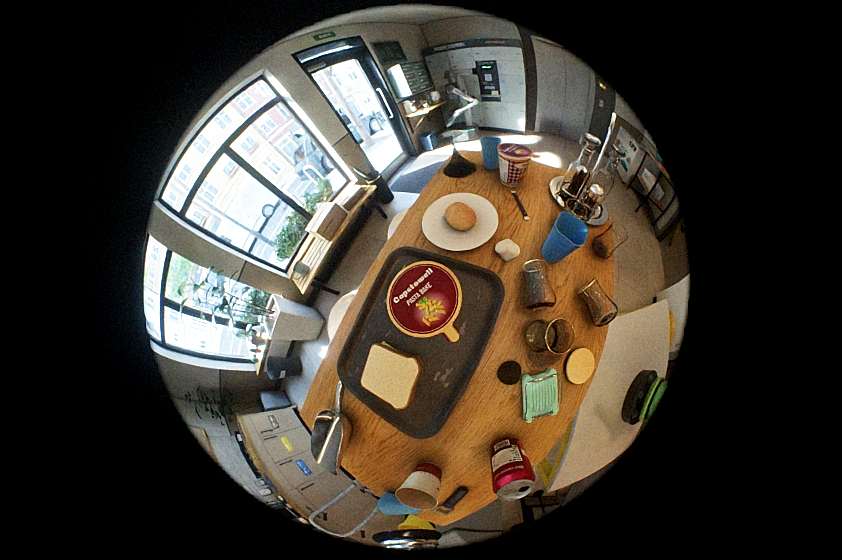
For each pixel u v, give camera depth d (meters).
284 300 1.284
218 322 0.788
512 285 0.269
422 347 0.283
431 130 2.212
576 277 0.221
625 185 0.755
